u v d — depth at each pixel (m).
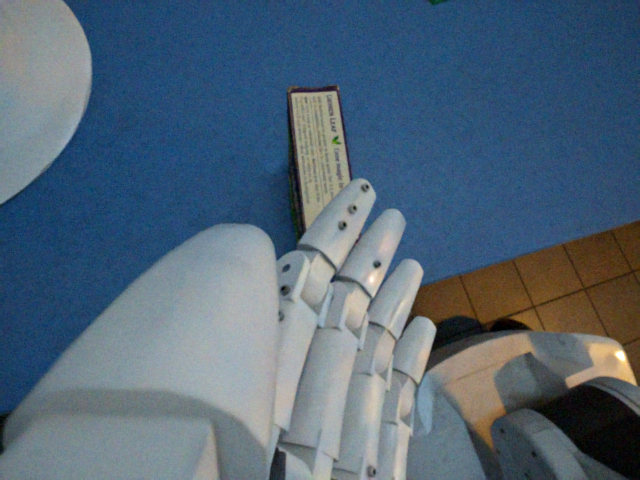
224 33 0.260
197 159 0.231
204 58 0.253
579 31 0.294
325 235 0.089
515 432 0.475
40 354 0.192
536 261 1.109
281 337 0.073
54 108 0.226
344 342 0.090
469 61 0.275
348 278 0.102
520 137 0.260
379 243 0.107
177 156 0.230
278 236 0.222
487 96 0.267
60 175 0.220
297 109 0.165
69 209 0.215
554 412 0.478
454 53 0.275
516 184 0.249
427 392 0.650
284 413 0.066
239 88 0.249
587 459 0.412
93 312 0.200
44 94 0.226
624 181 0.258
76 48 0.241
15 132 0.216
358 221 0.097
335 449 0.077
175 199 0.222
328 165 0.159
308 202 0.153
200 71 0.249
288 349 0.072
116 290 0.204
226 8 0.267
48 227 0.210
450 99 0.263
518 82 0.273
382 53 0.269
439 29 0.280
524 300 1.070
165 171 0.227
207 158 0.232
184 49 0.253
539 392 0.705
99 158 0.225
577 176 0.255
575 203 0.249
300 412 0.079
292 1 0.274
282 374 0.069
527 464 0.469
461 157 0.250
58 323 0.197
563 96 0.274
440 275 0.225
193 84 0.246
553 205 0.247
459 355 0.689
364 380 0.098
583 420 0.457
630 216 0.250
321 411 0.078
